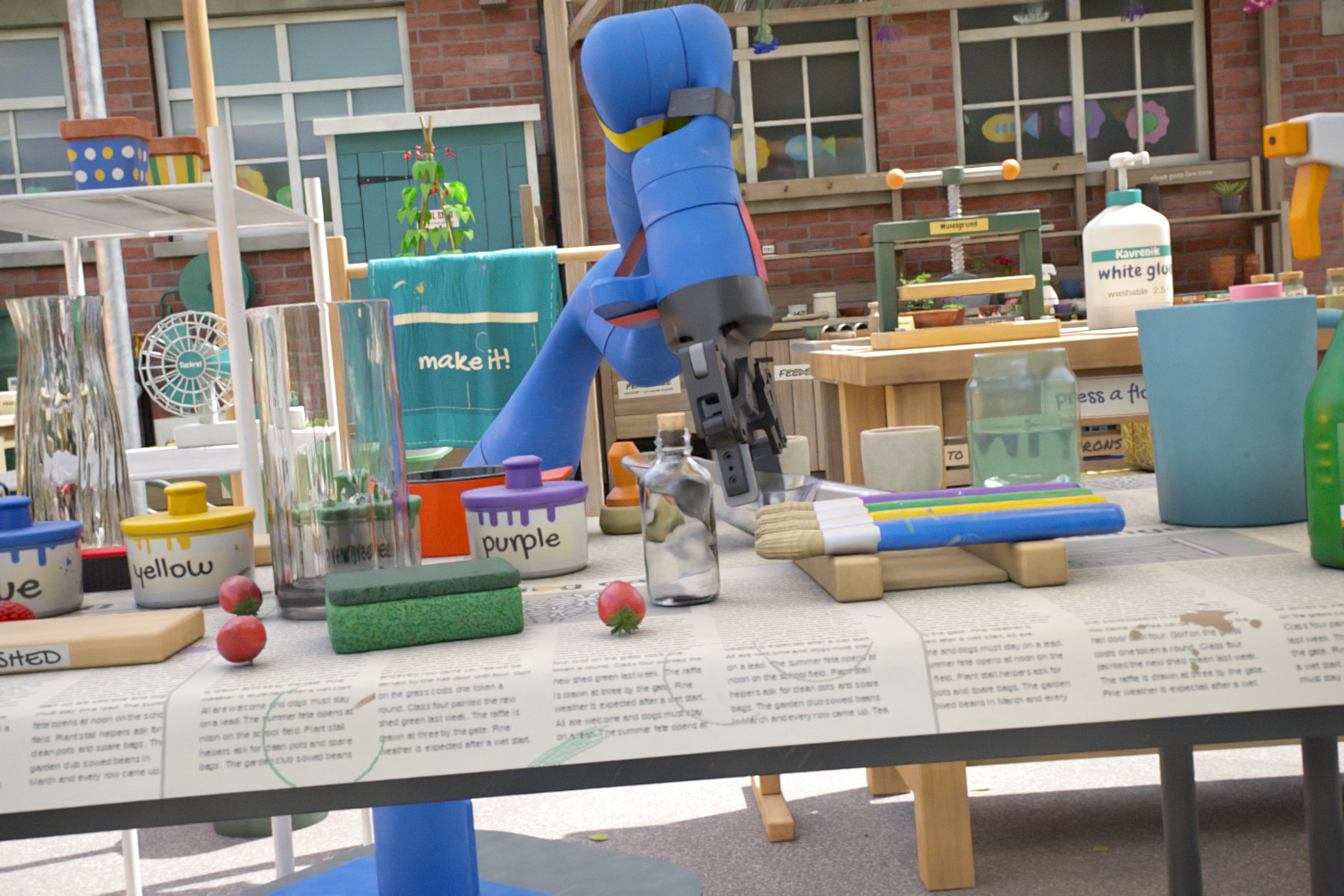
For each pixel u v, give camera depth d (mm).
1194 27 8647
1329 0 8550
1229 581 833
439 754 737
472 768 735
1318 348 2406
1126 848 2625
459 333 2870
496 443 1503
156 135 8532
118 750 738
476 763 736
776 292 8527
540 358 1472
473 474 1266
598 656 759
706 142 1125
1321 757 1315
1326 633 745
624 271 1165
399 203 7990
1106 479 1342
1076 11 8635
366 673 763
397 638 819
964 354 2400
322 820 3121
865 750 796
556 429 1493
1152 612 766
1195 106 8697
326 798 794
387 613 817
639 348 1381
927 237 2633
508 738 738
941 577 876
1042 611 788
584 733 738
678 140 1123
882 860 2645
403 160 7977
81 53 3306
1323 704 729
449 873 1632
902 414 2439
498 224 8003
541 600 936
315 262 2477
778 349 8004
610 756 734
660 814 2983
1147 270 2654
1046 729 796
